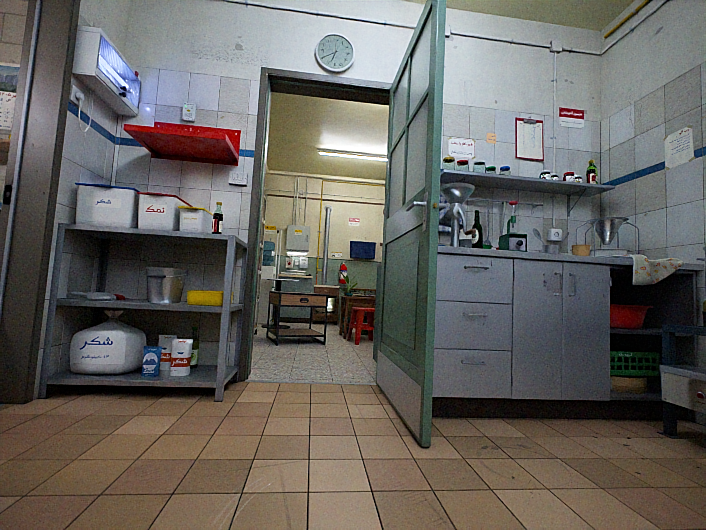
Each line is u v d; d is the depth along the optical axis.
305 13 2.382
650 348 2.094
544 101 2.554
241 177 2.220
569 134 2.561
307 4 2.388
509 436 1.528
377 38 2.432
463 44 2.508
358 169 5.954
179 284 1.939
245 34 2.322
